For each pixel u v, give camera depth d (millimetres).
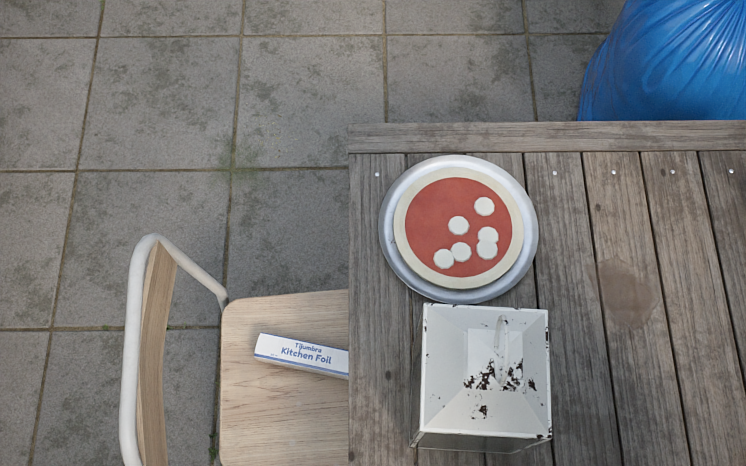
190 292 1889
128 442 953
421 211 1162
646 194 1201
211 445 1748
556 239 1162
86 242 1940
